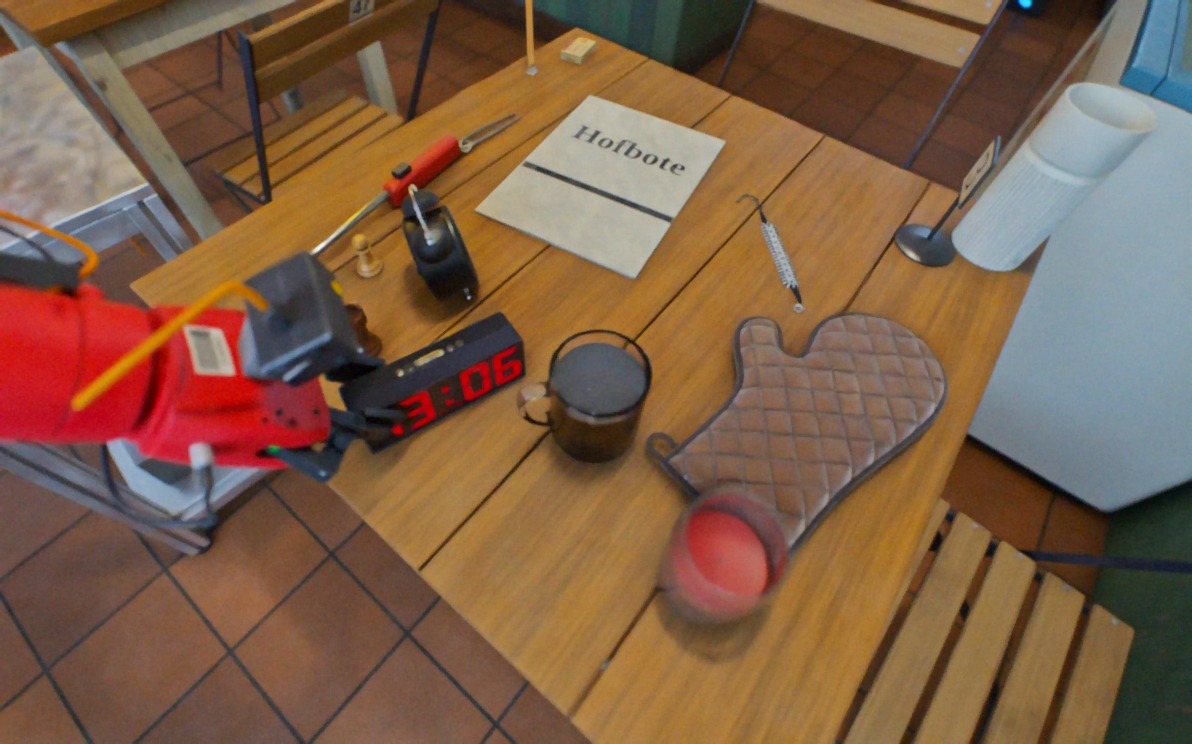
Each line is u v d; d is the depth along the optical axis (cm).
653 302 57.5
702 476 44.0
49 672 100.1
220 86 205.8
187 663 101.9
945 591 70.9
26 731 94.8
